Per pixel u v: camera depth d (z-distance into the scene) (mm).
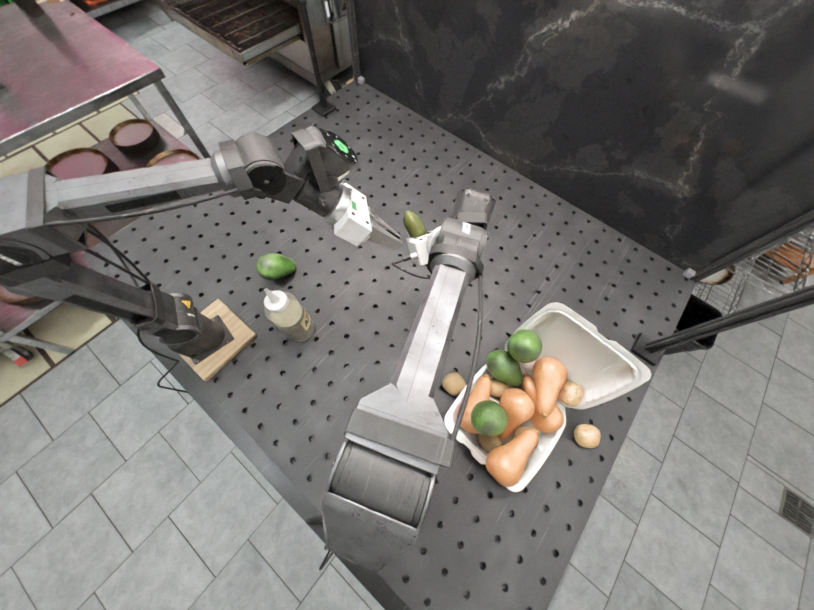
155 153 1740
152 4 2943
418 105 1058
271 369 697
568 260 859
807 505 1455
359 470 242
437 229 490
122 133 1723
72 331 1618
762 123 572
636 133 710
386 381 698
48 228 304
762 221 674
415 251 509
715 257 787
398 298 785
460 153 1013
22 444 1396
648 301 817
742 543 1371
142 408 1481
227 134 2272
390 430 252
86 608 1182
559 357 641
